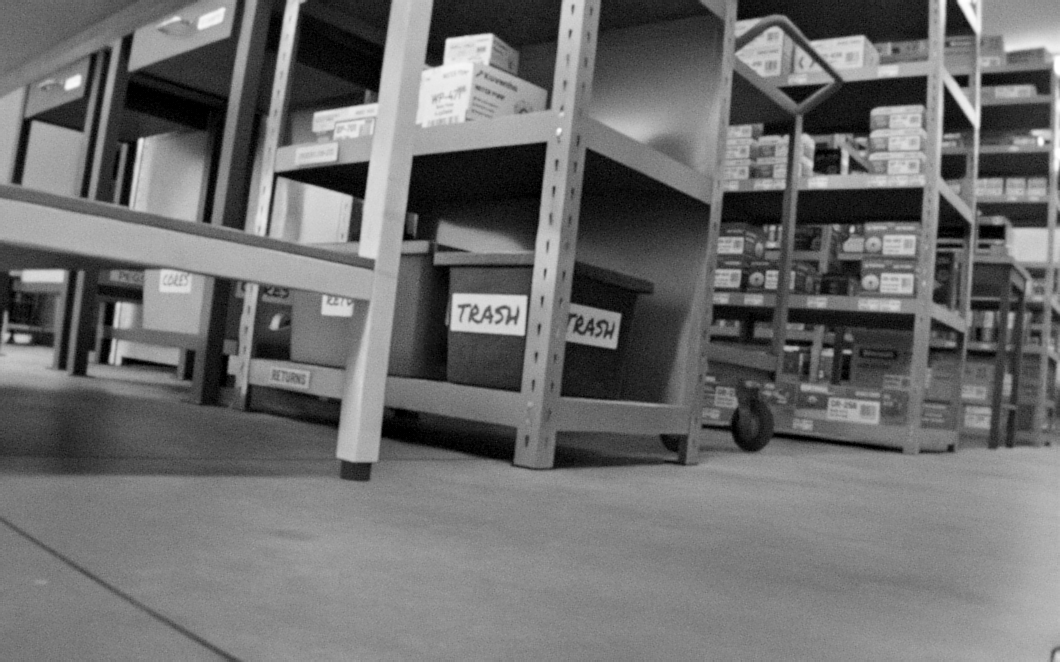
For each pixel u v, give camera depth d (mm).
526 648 415
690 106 1643
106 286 2307
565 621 471
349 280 891
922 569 715
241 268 797
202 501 690
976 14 3255
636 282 1425
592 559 646
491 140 1325
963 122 3265
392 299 935
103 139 2091
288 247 834
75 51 1601
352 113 1627
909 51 5937
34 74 1768
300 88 2080
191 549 527
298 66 1913
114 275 2388
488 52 1484
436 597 492
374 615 441
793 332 4550
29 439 893
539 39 1865
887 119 2879
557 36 1837
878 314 3225
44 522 535
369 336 915
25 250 1113
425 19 945
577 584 561
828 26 3491
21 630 338
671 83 1673
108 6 1441
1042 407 5030
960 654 458
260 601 438
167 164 2920
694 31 1651
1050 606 592
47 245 660
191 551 522
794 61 3106
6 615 352
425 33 946
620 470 1340
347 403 924
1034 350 5093
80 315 2076
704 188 1541
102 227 694
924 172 2844
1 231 631
